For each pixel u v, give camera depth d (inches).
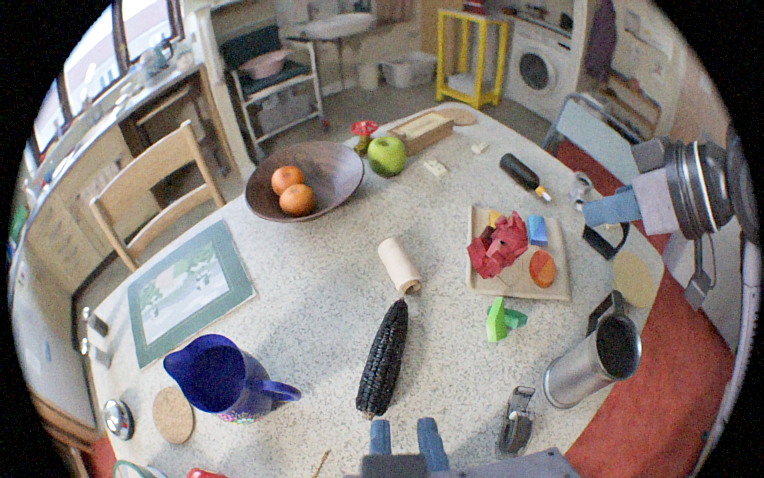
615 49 53.94
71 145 38.25
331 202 22.36
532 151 26.66
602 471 30.09
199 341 12.21
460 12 57.83
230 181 70.97
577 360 11.68
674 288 48.03
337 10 68.60
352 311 18.08
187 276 19.60
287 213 20.65
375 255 20.20
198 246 21.13
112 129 37.05
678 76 35.07
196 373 12.64
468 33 73.82
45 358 22.64
